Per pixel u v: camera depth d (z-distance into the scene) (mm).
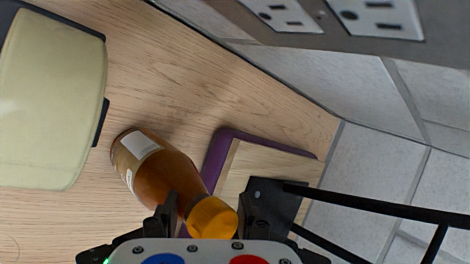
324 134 658
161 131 344
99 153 297
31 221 263
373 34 88
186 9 277
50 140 110
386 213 340
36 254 275
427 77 206
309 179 545
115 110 295
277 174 455
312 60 294
